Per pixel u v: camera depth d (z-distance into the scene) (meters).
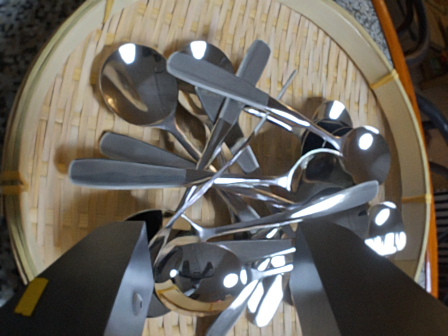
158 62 0.181
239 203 0.193
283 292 0.211
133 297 0.079
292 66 0.243
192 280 0.165
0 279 0.142
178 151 0.198
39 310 0.058
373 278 0.071
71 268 0.073
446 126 0.515
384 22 0.332
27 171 0.140
